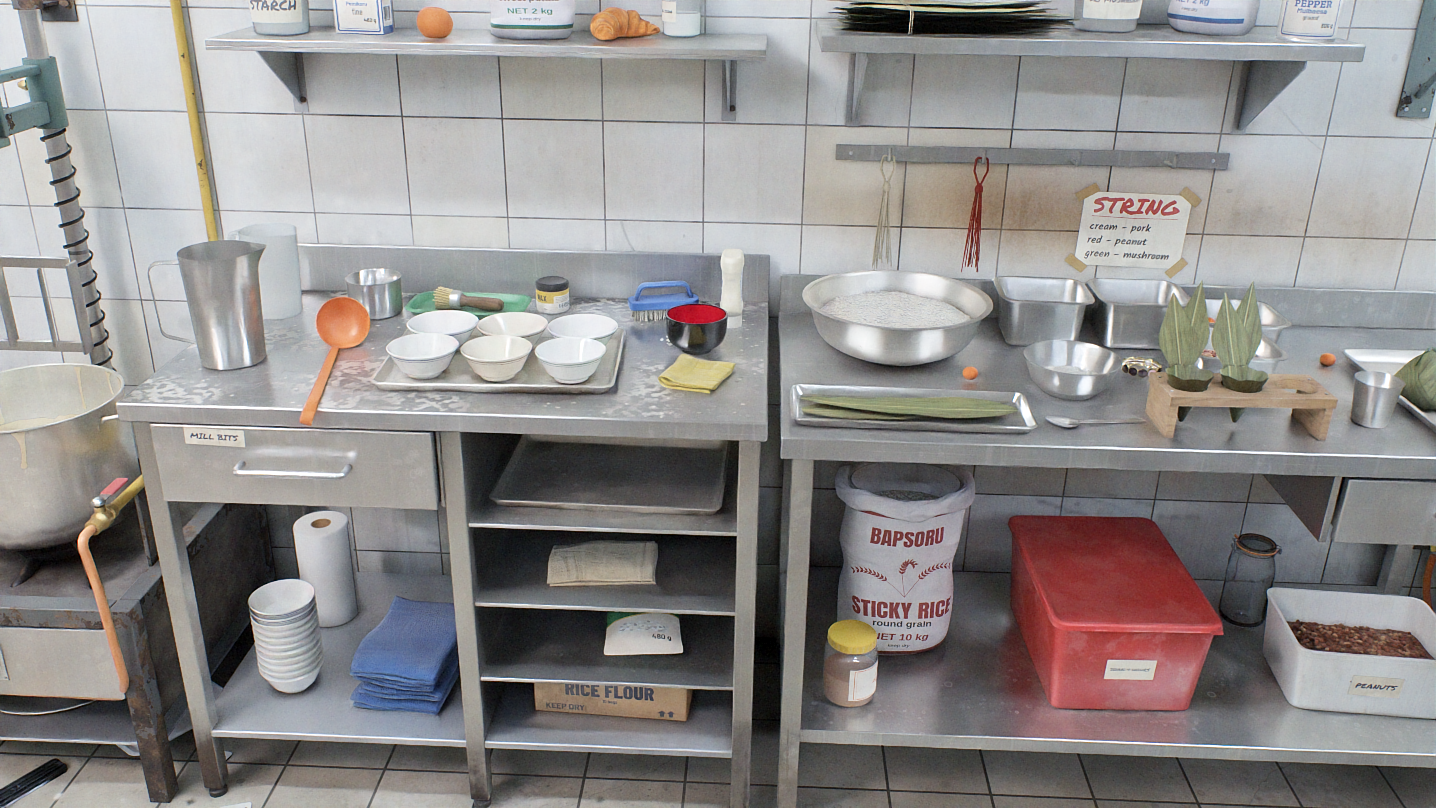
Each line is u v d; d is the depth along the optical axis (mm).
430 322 2206
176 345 2574
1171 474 2585
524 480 2181
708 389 2019
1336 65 2236
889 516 2211
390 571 2777
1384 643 2292
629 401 1973
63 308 2552
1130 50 1985
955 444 1890
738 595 2055
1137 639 2142
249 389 2000
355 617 2577
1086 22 2091
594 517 2059
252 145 2393
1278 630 2292
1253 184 2331
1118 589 2236
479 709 2177
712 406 1958
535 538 2306
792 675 2103
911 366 2186
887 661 2354
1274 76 2127
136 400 1952
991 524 2654
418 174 2400
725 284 2257
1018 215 2376
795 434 1910
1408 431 1950
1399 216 2342
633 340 2236
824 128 2326
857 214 2391
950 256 2416
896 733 2156
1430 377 2020
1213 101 2272
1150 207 2356
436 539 2737
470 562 2057
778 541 2697
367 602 2631
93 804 2271
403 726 2247
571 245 2444
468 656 2132
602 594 2127
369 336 2238
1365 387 1938
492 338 2091
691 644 2263
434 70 2317
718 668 2195
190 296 2022
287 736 2226
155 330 2563
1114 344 2271
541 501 2068
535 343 2160
